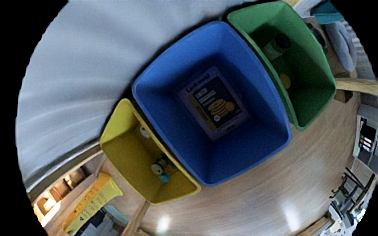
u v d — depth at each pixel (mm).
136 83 225
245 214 739
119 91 240
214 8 135
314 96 223
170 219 914
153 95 304
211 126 459
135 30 111
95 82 141
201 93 422
